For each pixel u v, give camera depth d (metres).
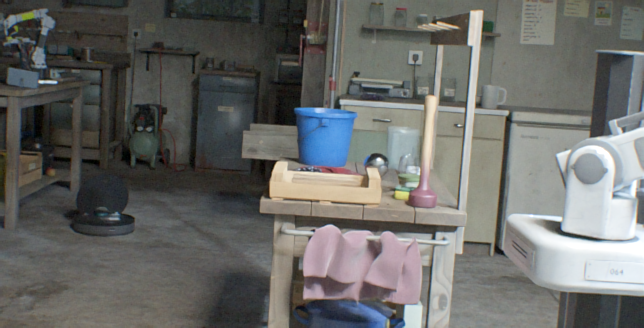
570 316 1.948
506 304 4.424
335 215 2.501
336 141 3.221
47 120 7.808
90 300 4.049
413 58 5.817
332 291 2.509
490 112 5.308
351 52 5.892
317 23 5.828
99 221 5.355
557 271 1.635
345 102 5.322
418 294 2.455
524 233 1.744
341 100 5.322
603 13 5.819
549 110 5.574
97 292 4.178
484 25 5.699
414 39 5.872
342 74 5.911
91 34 8.319
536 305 4.441
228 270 4.721
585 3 5.816
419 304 2.954
